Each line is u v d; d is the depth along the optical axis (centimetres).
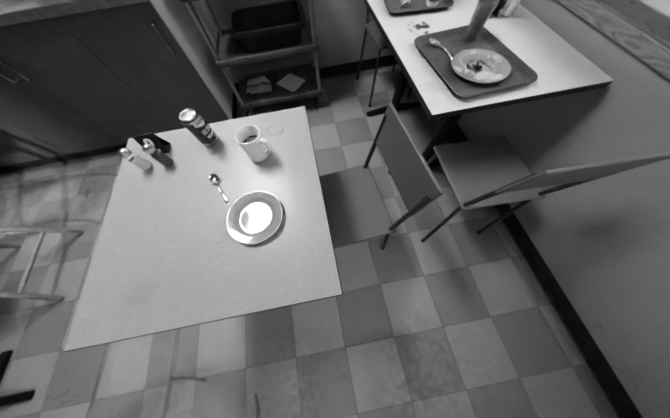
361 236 80.3
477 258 117.5
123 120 140.0
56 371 107.3
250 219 54.3
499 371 96.0
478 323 104.4
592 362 93.3
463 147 95.0
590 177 61.4
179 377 102.8
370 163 149.7
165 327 45.3
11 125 128.9
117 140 153.9
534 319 103.6
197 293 47.9
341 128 165.8
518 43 79.2
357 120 168.4
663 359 71.4
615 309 81.4
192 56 119.1
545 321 103.0
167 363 105.7
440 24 88.0
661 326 70.3
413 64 77.9
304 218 54.2
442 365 98.3
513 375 95.1
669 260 65.9
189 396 99.4
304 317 110.5
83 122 135.9
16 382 106.4
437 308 108.3
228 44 138.8
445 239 123.2
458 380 95.6
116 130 146.0
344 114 172.1
